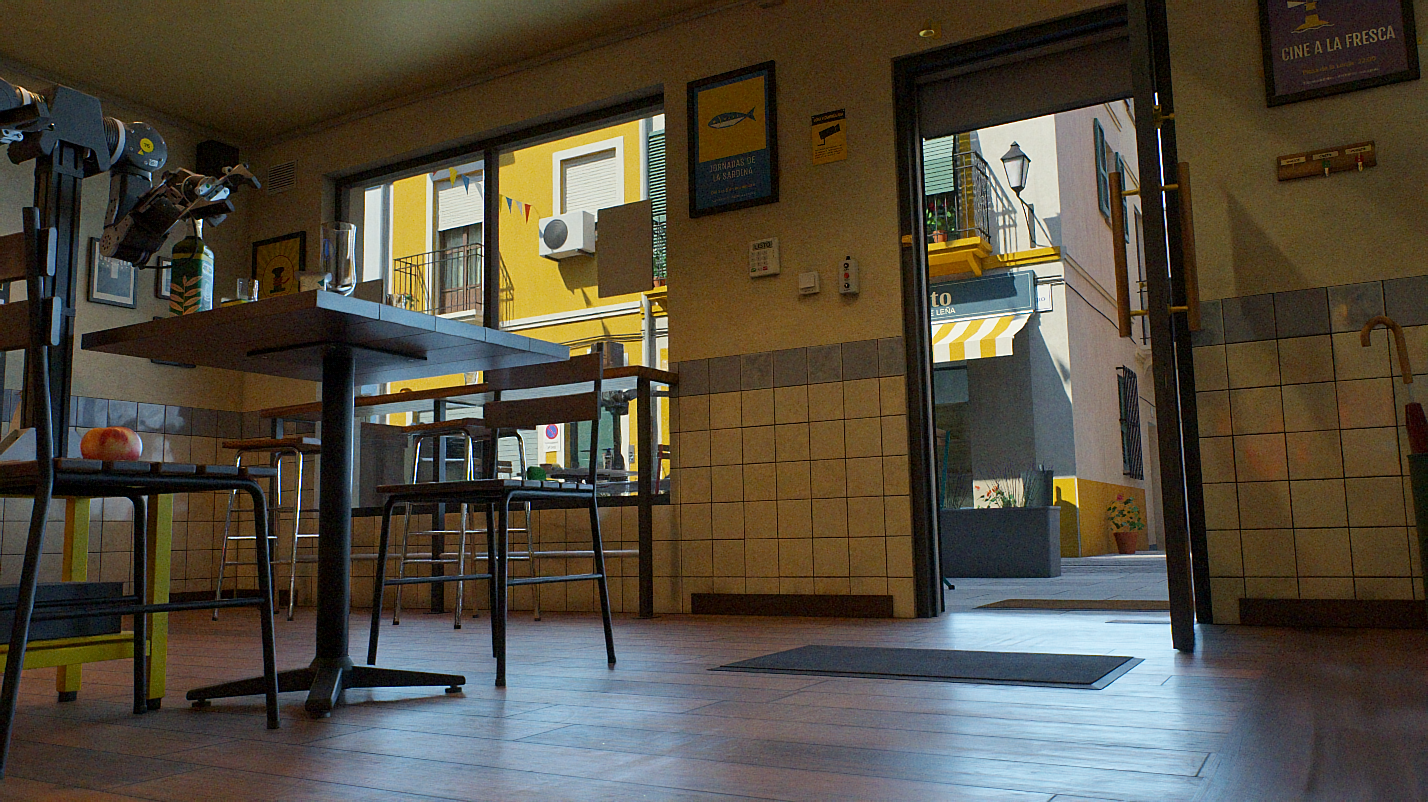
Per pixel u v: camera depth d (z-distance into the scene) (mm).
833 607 4087
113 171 2290
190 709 2114
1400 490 3227
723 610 4322
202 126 5894
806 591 4163
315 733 1816
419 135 5476
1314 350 3377
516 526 4913
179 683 2521
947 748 1577
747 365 4390
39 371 1613
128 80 5301
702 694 2167
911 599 3950
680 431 4521
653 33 4794
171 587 5526
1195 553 3518
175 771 1532
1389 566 3222
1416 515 3014
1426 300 3241
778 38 4467
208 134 5901
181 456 5632
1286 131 3477
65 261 2152
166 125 5709
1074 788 1318
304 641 3542
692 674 2483
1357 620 3240
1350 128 3386
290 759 1600
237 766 1558
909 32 4174
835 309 4217
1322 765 1414
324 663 2192
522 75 5163
